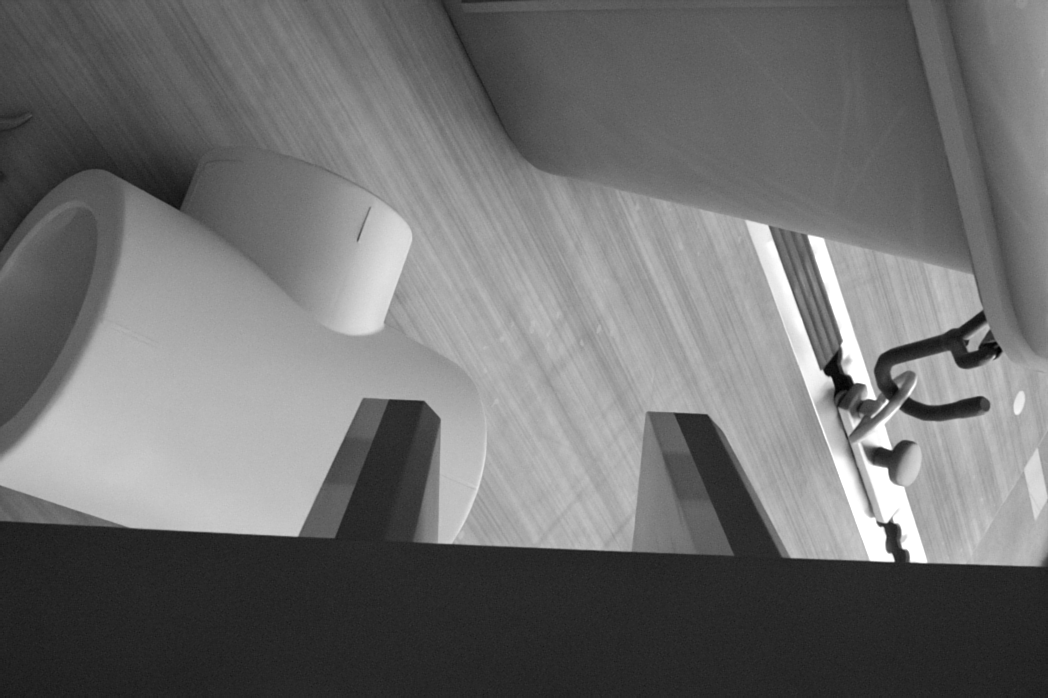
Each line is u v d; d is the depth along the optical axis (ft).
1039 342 0.939
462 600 0.204
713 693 0.183
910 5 0.768
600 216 1.579
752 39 0.999
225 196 1.030
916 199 0.990
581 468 1.644
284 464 0.981
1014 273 0.896
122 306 0.859
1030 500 9.309
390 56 1.302
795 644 0.197
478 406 1.169
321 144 1.262
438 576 0.211
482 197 1.432
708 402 1.818
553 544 1.632
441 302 1.417
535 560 0.218
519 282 1.499
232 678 0.180
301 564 0.212
